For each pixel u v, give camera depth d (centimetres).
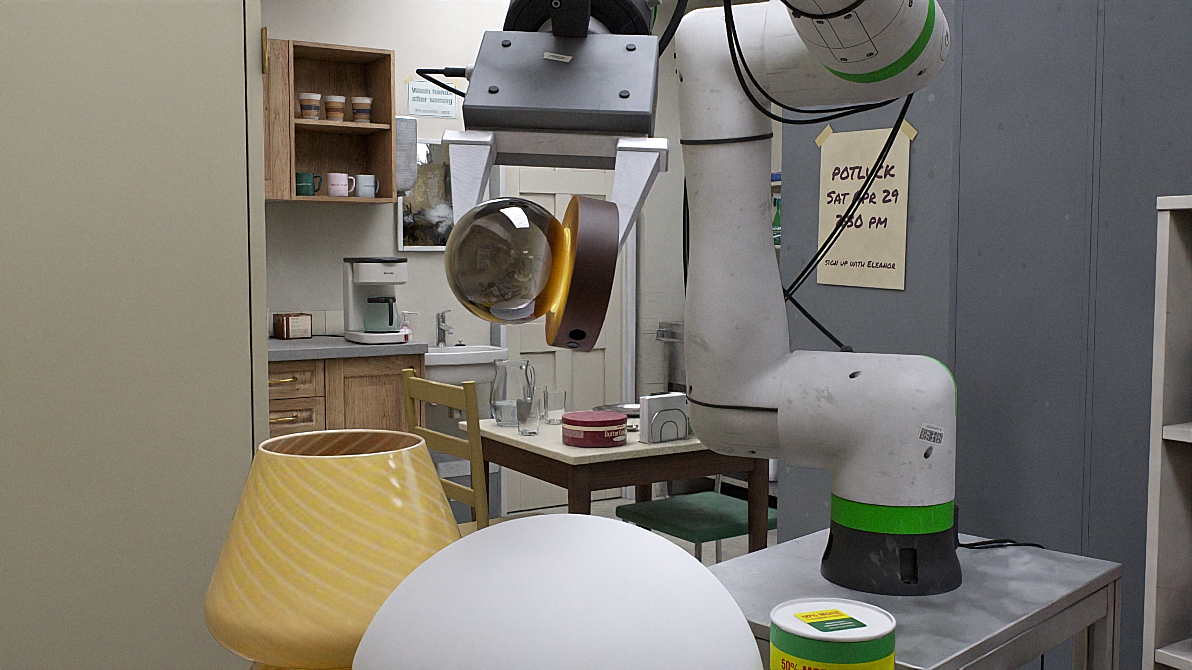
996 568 131.3
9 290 113.7
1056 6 197.2
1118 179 209.6
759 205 126.6
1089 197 205.3
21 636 116.2
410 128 468.4
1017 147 193.9
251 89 125.4
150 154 120.1
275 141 436.9
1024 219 196.0
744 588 123.5
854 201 135.3
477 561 56.7
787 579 126.8
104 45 117.1
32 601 116.5
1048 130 198.1
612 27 74.1
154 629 123.1
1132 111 210.7
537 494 553.2
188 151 122.1
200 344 124.0
